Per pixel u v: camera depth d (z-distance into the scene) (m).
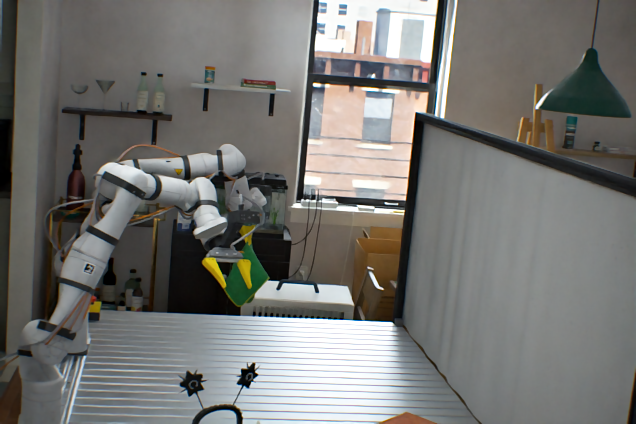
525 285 2.529
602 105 3.532
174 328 3.438
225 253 2.454
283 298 3.952
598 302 2.106
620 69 5.772
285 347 3.333
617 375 2.005
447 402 2.938
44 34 4.734
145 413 2.652
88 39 5.378
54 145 5.360
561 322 2.290
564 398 2.251
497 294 2.728
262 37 5.488
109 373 2.935
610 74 5.771
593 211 2.159
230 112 5.548
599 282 2.108
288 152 5.632
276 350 3.292
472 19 5.610
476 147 2.990
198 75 5.487
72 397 2.668
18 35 4.651
